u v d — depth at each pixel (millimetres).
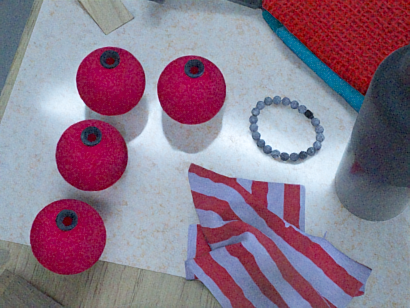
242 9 735
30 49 712
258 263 606
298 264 618
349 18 705
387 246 644
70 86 697
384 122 495
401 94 482
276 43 721
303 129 685
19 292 610
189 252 636
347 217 653
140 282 627
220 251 614
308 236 629
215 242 629
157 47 716
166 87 644
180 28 725
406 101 480
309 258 617
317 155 676
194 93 636
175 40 719
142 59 710
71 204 596
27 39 717
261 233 618
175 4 735
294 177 667
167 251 638
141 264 633
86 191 657
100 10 724
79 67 655
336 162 673
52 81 699
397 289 629
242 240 622
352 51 691
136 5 734
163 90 647
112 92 641
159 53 713
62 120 683
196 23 727
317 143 672
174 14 731
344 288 620
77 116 685
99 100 644
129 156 671
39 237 586
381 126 502
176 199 656
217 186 647
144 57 711
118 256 635
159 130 682
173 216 650
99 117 686
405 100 481
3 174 662
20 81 698
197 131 682
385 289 629
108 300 621
